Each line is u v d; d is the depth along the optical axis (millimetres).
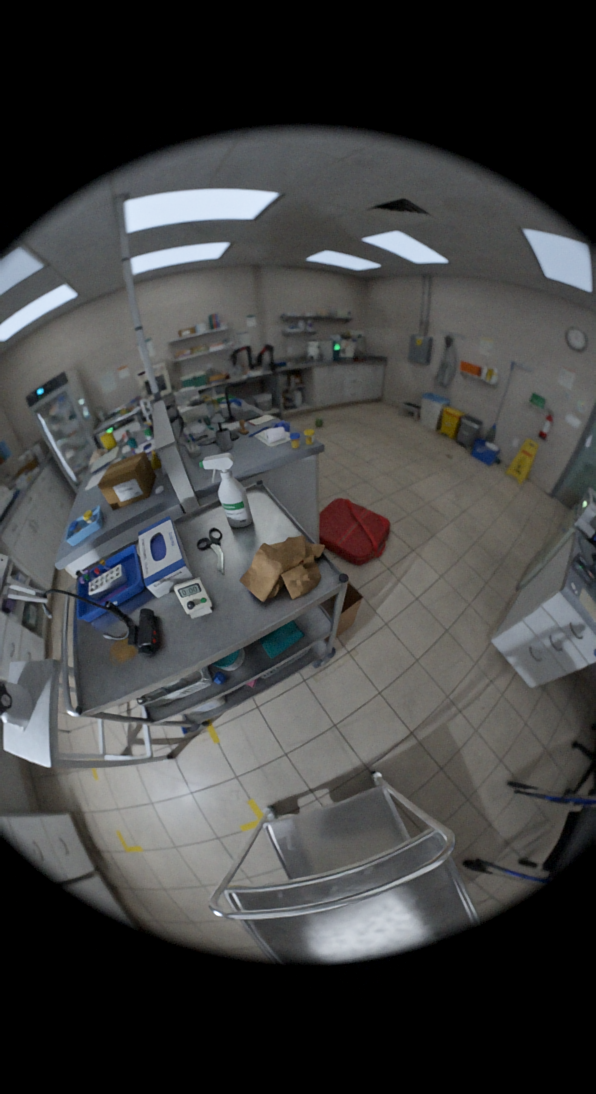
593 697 621
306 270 2216
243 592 570
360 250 1423
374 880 147
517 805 408
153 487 859
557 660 643
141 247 658
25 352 946
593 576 529
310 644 775
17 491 1232
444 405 2985
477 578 1487
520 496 2149
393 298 2565
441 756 783
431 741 853
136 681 410
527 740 675
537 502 2081
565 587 573
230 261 1607
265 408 3297
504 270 786
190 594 506
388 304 2727
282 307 2616
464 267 1150
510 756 652
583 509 771
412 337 2775
